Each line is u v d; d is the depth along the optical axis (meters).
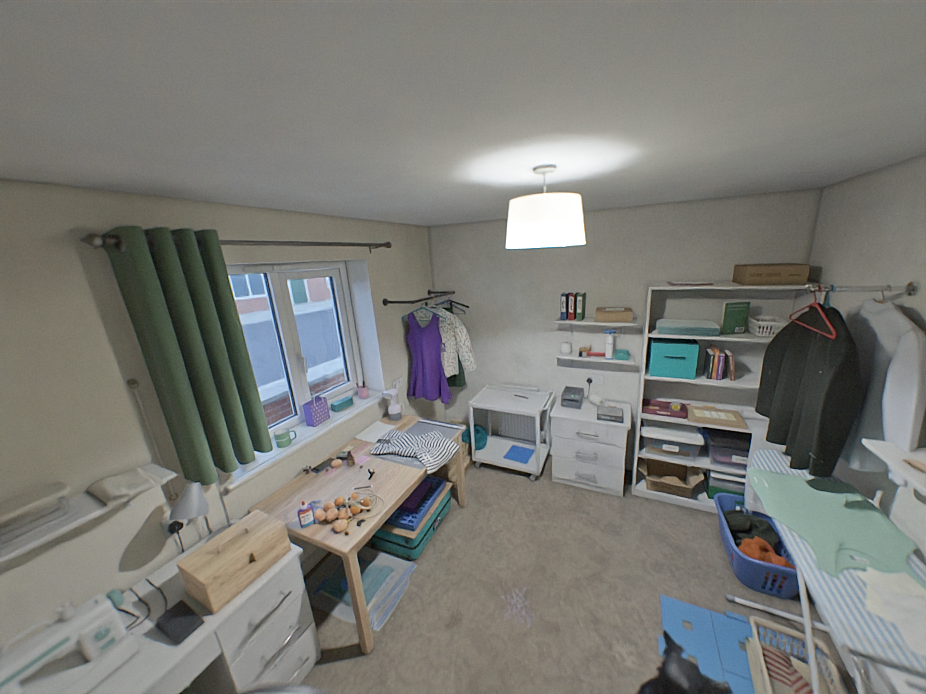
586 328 2.837
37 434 1.129
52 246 1.134
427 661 1.647
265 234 1.789
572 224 1.163
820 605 1.052
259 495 1.846
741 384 2.202
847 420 1.309
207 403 1.445
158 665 1.084
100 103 0.610
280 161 1.000
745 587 1.924
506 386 3.230
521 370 3.194
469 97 0.658
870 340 1.377
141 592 1.335
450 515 2.573
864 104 0.791
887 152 1.256
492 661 1.633
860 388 1.280
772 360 1.803
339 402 2.449
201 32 0.441
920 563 1.160
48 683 0.994
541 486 2.842
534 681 1.549
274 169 1.079
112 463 1.301
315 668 1.641
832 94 0.727
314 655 1.623
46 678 1.006
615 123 0.832
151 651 1.125
